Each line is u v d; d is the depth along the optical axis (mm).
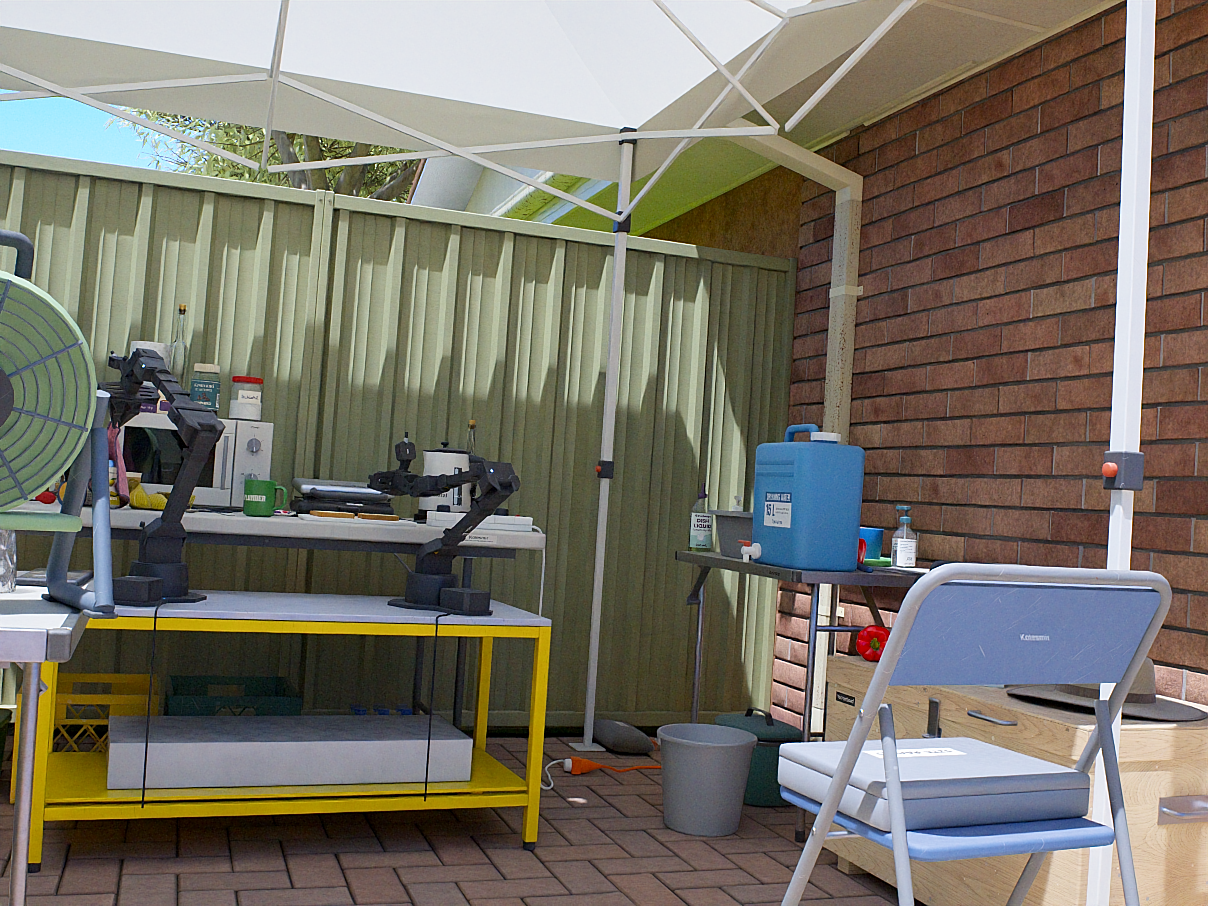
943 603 1482
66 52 3575
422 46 3681
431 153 3903
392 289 4064
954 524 3529
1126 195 1865
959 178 3638
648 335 4387
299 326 3983
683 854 2907
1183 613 2694
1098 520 2970
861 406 4066
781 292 4589
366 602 2992
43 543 3706
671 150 3847
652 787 3572
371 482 3099
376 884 2535
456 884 2586
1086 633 1603
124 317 3797
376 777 2791
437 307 4140
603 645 4328
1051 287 3204
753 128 3133
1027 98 3348
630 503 4370
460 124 3986
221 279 3900
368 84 3879
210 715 3034
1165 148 2846
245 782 2675
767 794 3412
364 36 3618
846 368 4124
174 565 2716
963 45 3419
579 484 4306
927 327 3734
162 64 3669
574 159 4125
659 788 3565
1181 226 2780
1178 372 2759
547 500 4241
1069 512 3075
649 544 4393
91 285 3764
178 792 2587
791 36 3108
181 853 2643
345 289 4025
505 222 4192
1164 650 2737
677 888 2651
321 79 3833
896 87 3802
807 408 4415
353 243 4046
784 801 3431
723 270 4508
